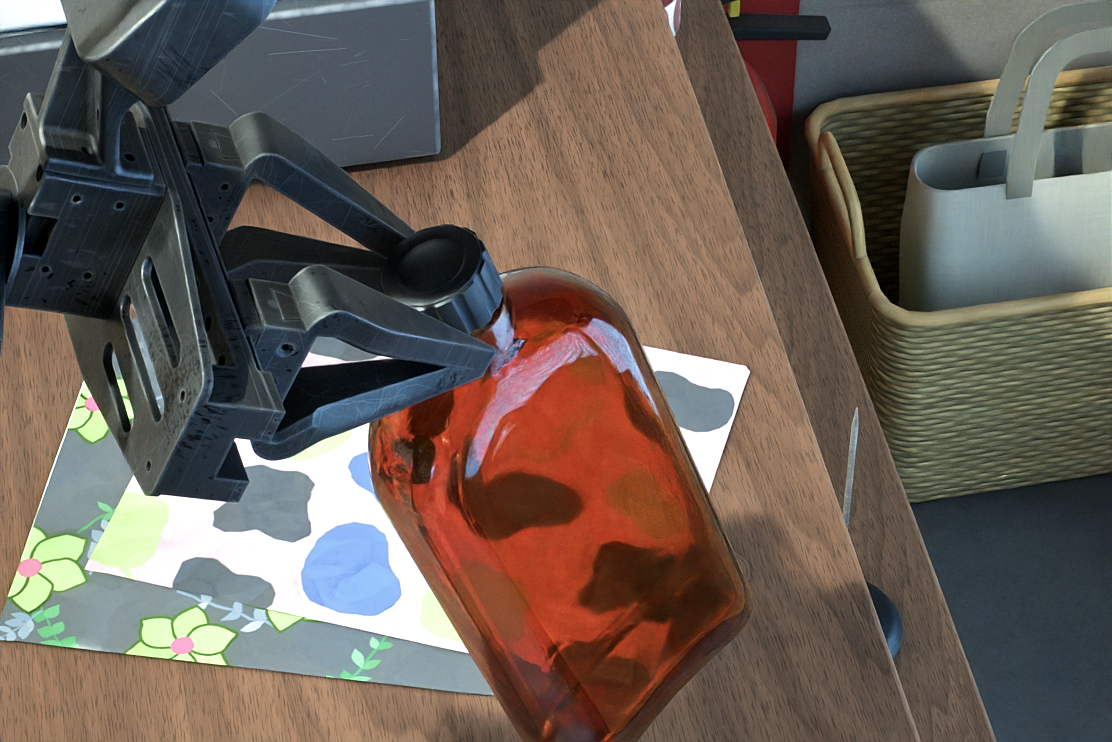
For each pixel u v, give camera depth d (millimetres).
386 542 1145
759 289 1252
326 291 741
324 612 1119
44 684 1097
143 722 1084
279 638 1112
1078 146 2346
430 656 1105
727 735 1080
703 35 1752
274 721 1084
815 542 1148
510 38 1376
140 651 1107
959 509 2395
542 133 1326
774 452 1183
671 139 1323
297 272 810
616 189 1299
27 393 1208
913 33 2386
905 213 2339
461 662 1103
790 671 1101
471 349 790
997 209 2283
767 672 1101
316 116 1274
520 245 1272
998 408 2317
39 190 712
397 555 1140
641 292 1251
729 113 1700
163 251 724
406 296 791
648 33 1379
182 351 707
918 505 2399
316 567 1136
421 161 1312
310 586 1129
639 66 1361
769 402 1203
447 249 796
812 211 2432
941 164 2331
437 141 1299
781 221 1632
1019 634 2299
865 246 2256
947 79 2430
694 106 1340
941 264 2307
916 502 2398
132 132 732
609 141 1322
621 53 1368
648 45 1372
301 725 1083
